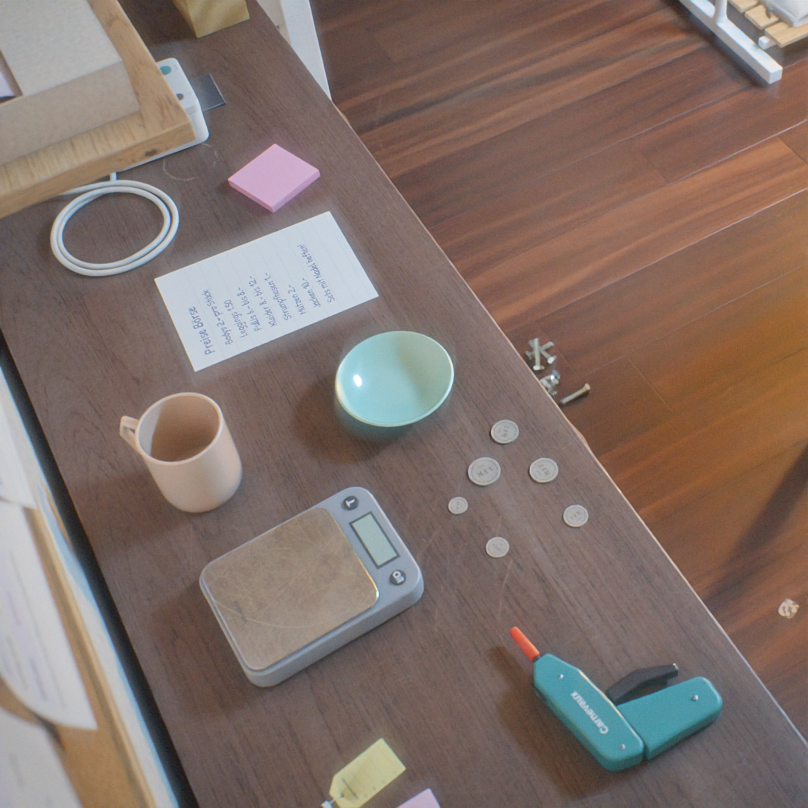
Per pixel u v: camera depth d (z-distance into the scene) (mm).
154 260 1487
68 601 905
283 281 1457
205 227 1516
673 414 2312
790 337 2410
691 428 2292
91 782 690
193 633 1192
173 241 1504
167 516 1272
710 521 2173
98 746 768
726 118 2790
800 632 2042
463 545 1238
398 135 2799
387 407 1336
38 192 981
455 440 1314
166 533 1260
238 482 1281
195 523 1265
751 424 2292
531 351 2415
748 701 1130
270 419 1340
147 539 1256
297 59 1701
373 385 1354
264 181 1546
